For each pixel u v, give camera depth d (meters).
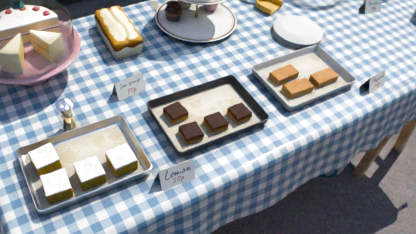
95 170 0.925
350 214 1.838
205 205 1.000
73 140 1.018
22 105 1.083
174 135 1.064
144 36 1.332
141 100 1.141
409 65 1.389
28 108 1.078
